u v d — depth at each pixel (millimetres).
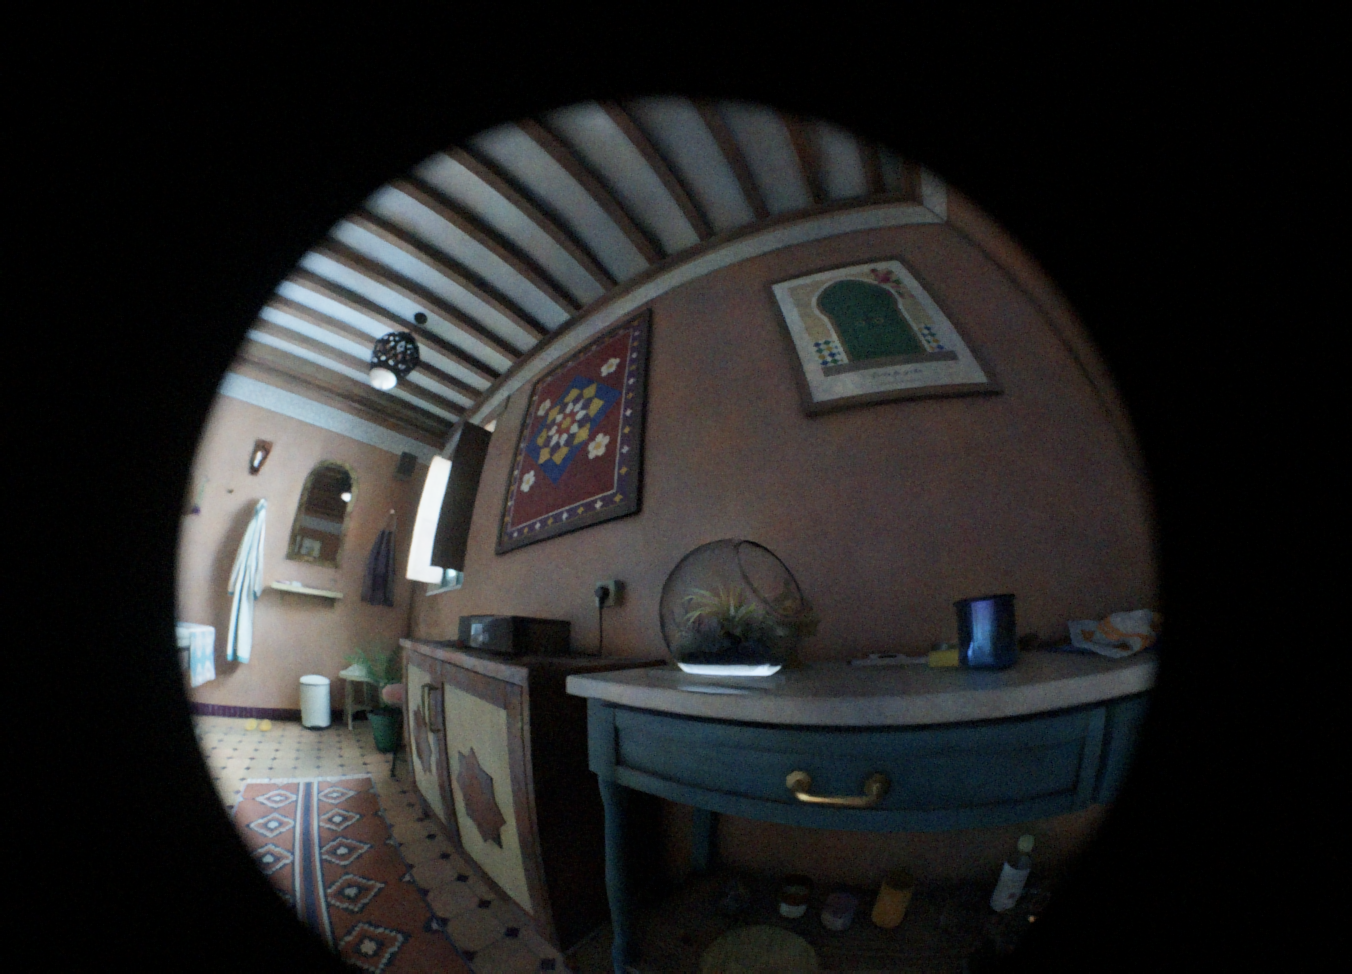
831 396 630
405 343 1052
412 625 2144
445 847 720
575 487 1076
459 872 620
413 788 847
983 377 406
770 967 264
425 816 845
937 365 475
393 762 1090
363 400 1655
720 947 330
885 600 540
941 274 433
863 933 290
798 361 673
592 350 1236
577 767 510
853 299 598
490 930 429
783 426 705
